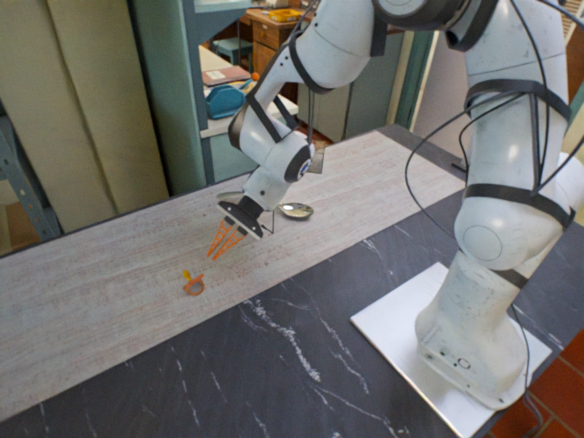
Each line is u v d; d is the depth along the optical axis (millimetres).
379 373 674
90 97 1250
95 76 1222
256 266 860
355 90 2425
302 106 2912
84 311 749
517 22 392
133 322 734
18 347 681
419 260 896
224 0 948
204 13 913
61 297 773
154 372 660
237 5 948
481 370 616
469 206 460
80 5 1087
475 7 410
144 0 1070
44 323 723
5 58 1088
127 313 749
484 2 394
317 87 596
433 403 622
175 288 803
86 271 830
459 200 1089
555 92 411
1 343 685
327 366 681
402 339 715
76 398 618
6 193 1305
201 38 944
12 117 1186
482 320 598
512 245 423
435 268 861
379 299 789
